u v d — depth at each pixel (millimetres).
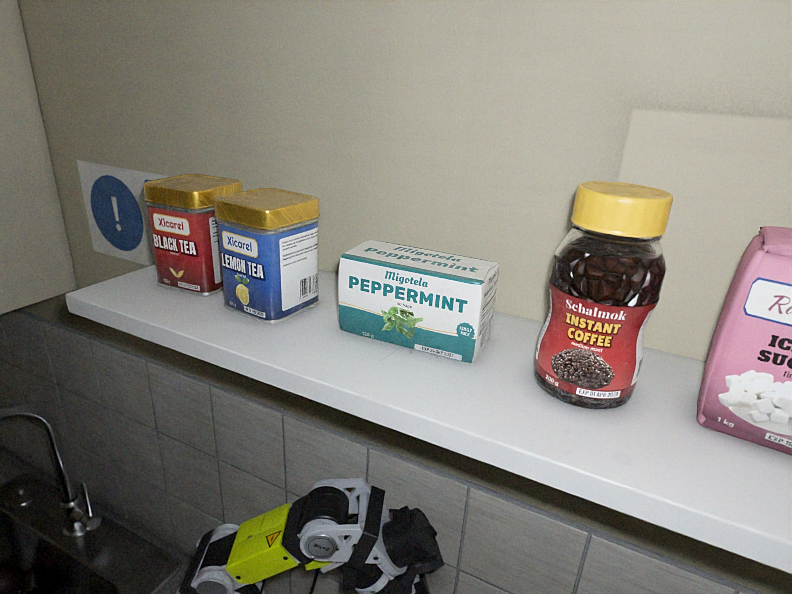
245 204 486
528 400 413
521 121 496
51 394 1110
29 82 793
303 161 625
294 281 519
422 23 507
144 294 564
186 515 1020
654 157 455
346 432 747
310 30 564
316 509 599
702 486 333
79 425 1100
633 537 591
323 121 594
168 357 884
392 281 462
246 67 617
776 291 335
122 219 815
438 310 453
